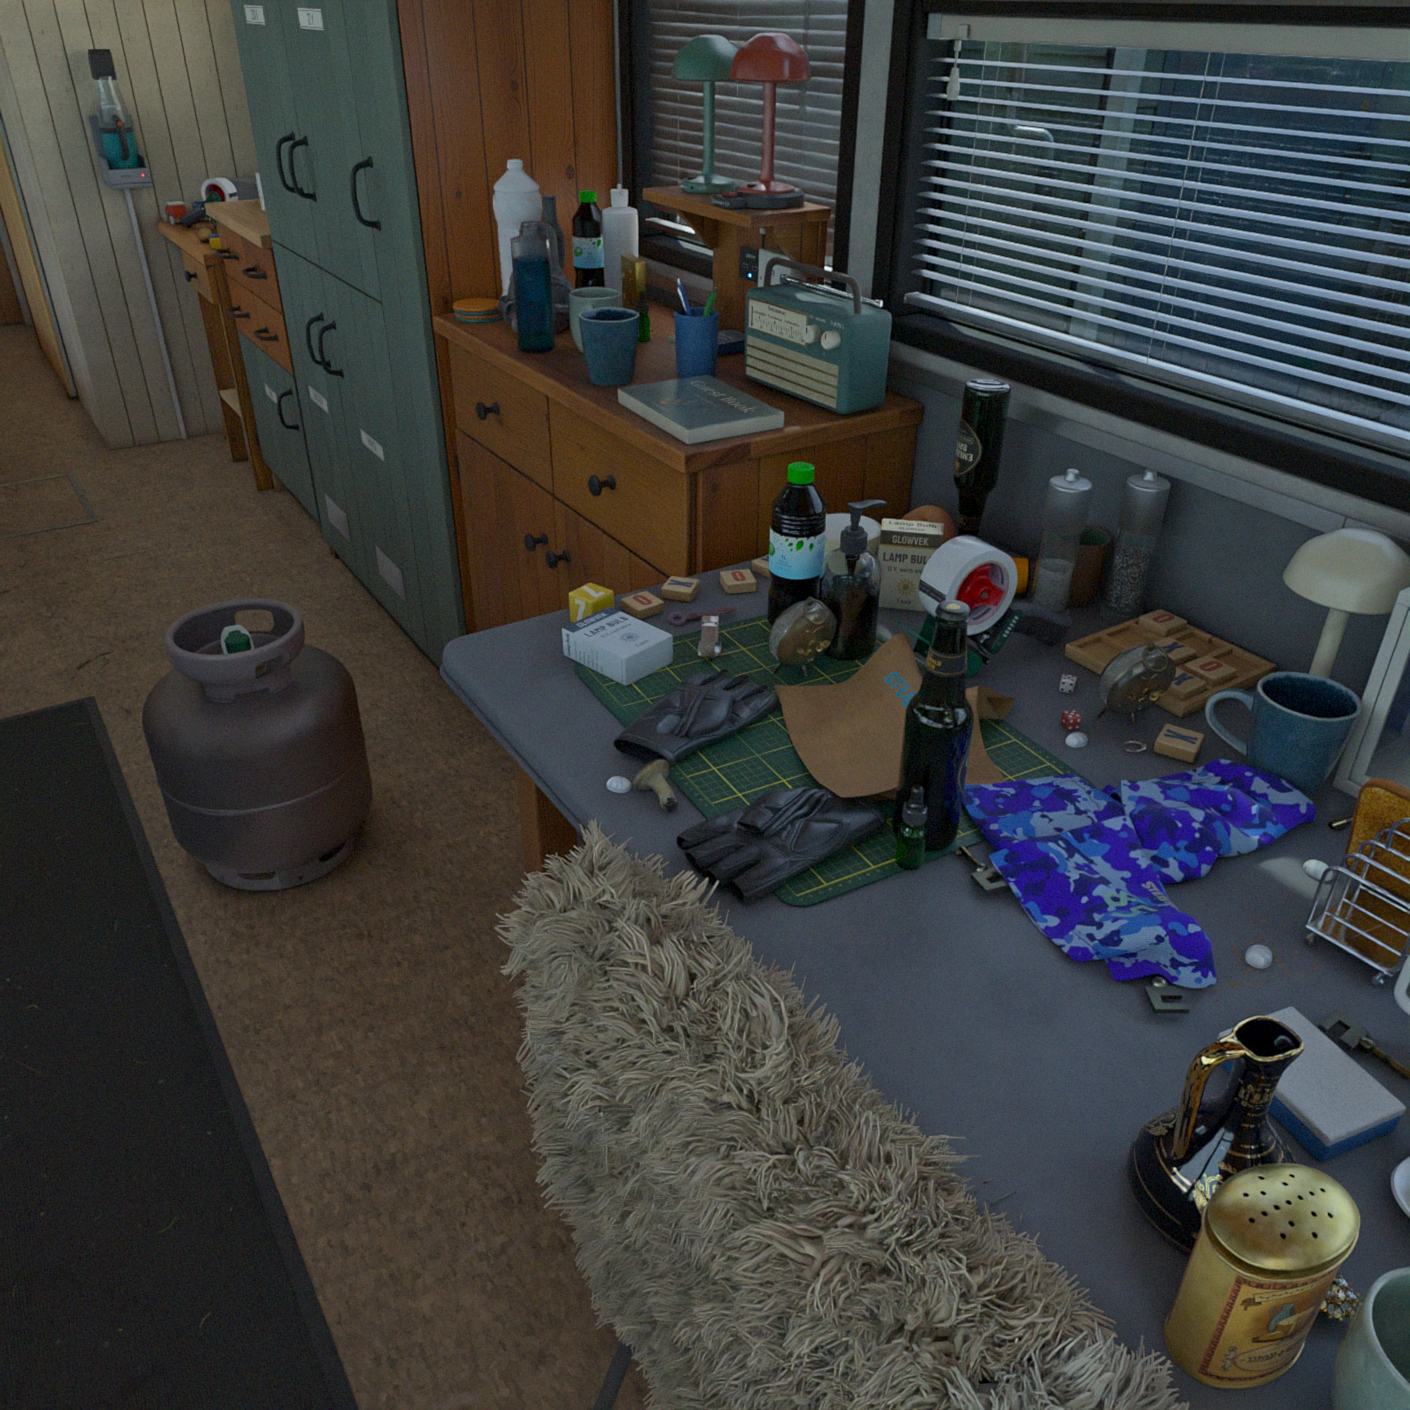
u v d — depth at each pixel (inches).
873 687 48.25
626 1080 31.58
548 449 75.21
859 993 35.64
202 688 79.48
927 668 38.47
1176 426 53.76
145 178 147.46
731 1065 29.34
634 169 86.85
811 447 64.54
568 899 35.41
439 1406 53.69
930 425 67.38
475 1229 61.37
